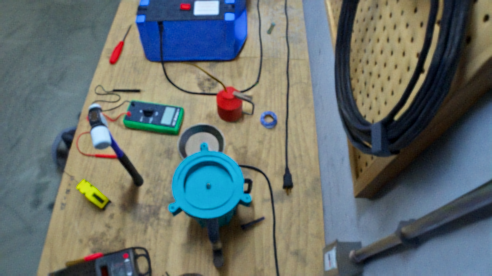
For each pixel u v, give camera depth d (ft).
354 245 1.892
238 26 3.789
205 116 3.276
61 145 5.176
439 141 1.158
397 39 1.351
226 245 2.671
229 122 3.249
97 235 2.670
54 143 5.203
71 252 2.589
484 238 0.892
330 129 2.737
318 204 2.862
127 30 3.789
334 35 2.324
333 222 2.521
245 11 3.926
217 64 3.611
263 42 3.796
